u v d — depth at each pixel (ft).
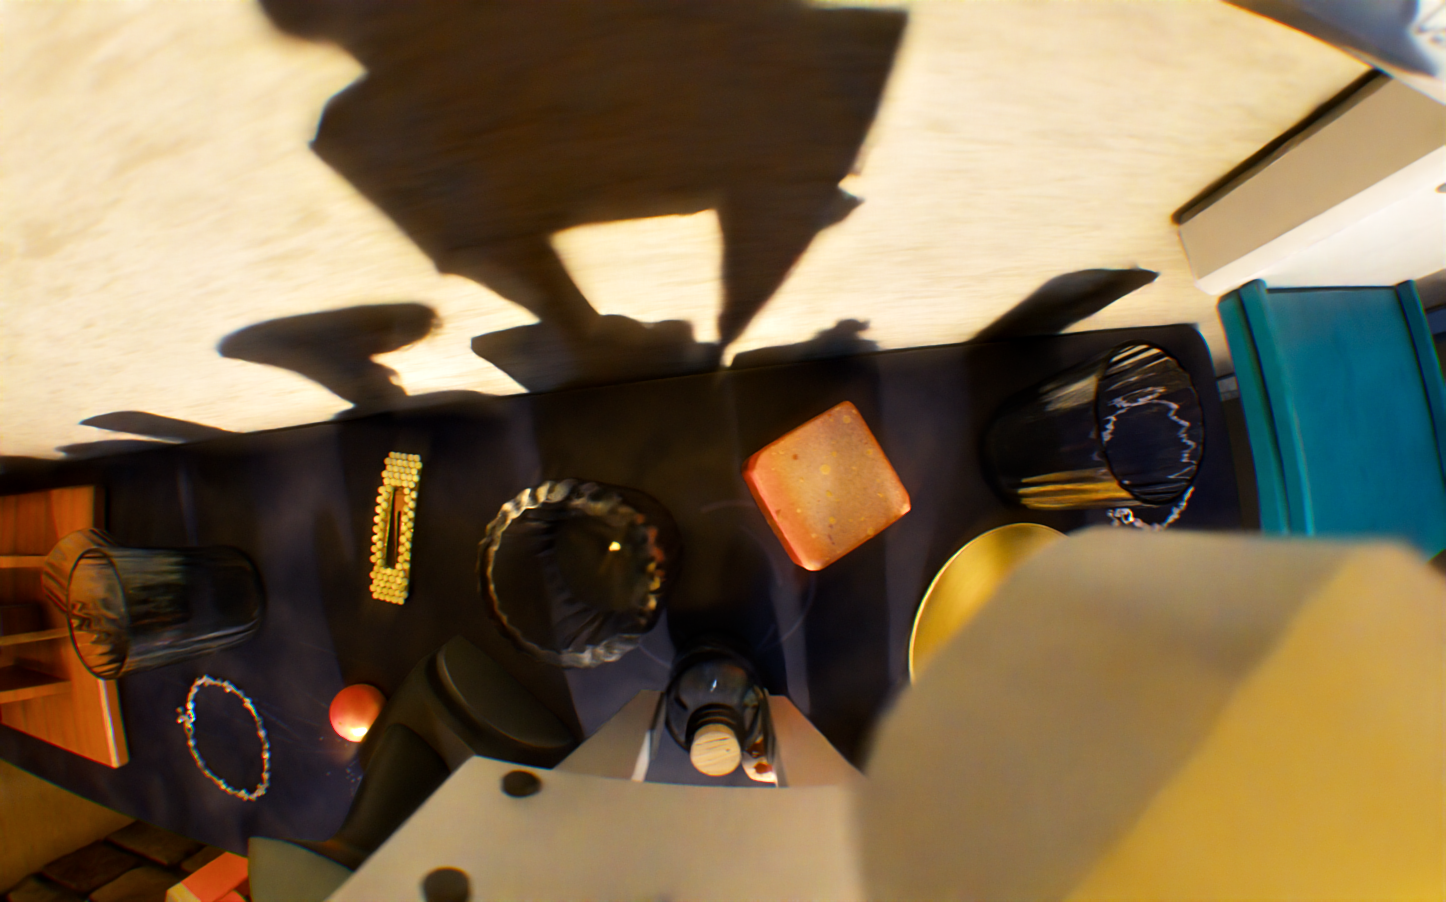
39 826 1.042
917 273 0.556
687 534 0.815
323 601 0.784
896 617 0.786
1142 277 0.604
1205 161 0.317
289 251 0.325
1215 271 0.369
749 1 0.202
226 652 0.754
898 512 0.705
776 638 0.782
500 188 0.322
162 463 0.830
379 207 0.308
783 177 0.358
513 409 0.854
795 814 0.209
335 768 0.718
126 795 0.658
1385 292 0.375
